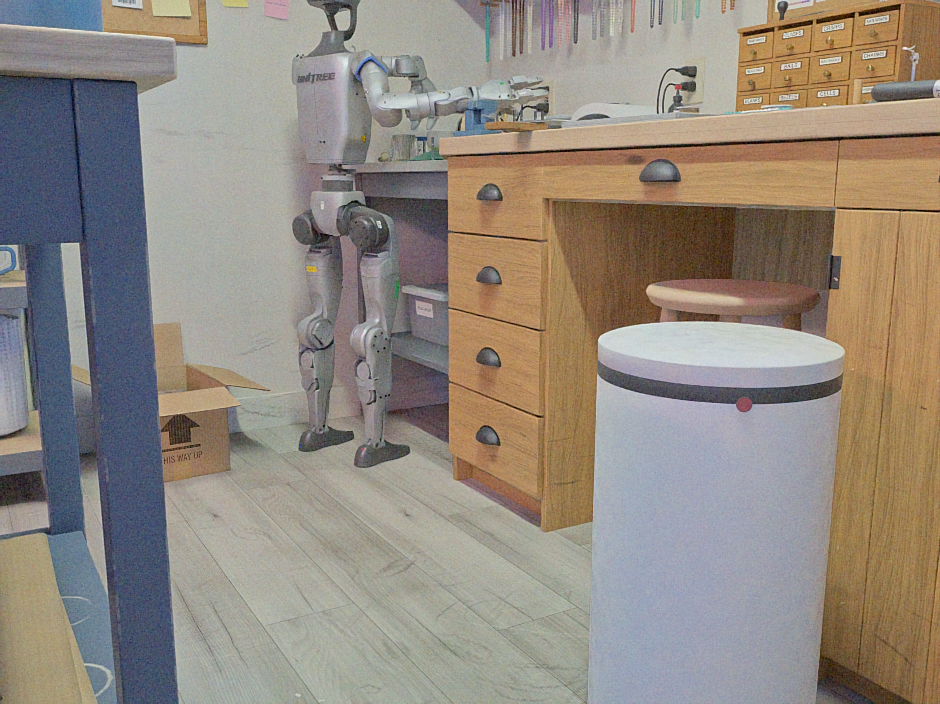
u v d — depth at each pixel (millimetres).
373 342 2457
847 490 1309
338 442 2727
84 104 653
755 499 1026
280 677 1453
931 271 1164
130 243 685
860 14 1694
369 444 2541
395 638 1577
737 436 1012
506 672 1469
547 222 1921
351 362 3038
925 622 1220
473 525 2093
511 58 3008
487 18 2993
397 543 1989
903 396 1216
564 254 1945
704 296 1568
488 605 1700
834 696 1402
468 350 2238
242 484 2372
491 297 2118
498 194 2037
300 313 2916
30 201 653
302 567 1865
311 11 2769
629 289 2056
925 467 1198
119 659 738
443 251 3147
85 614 1037
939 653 1207
